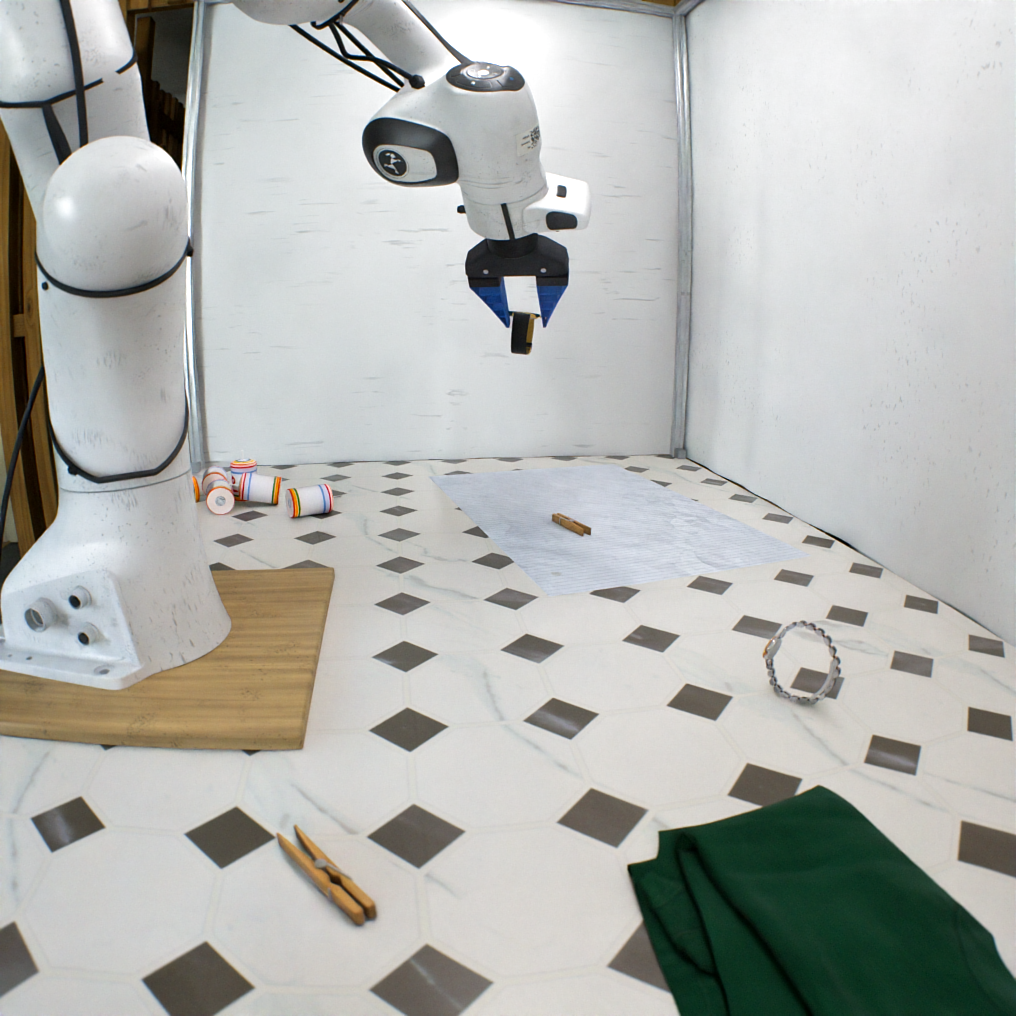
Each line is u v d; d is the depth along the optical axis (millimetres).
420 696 469
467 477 1103
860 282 713
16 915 235
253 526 846
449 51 606
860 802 333
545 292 756
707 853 281
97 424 413
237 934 252
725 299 1063
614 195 1144
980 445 541
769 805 312
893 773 353
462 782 376
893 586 644
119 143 322
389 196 1095
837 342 772
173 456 452
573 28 1038
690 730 423
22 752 358
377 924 268
